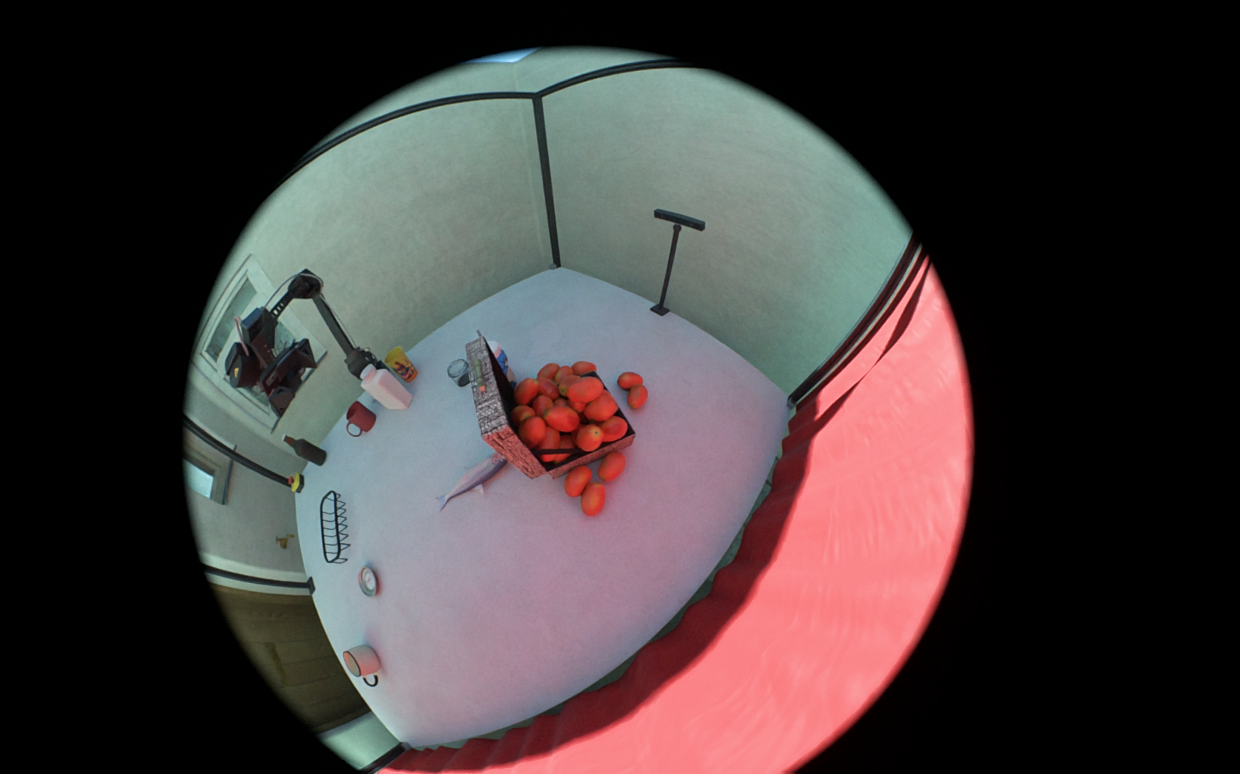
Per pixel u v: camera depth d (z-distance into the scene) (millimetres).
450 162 489
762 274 634
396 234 698
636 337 664
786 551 233
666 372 594
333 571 354
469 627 336
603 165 624
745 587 253
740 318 914
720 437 498
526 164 784
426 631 320
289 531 528
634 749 85
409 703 191
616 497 454
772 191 264
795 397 506
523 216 1206
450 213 839
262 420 493
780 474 406
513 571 396
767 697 60
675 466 475
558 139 519
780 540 263
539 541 423
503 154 622
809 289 482
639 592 366
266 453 526
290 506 630
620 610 352
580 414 485
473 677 275
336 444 566
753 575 256
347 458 534
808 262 396
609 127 351
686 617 318
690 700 122
